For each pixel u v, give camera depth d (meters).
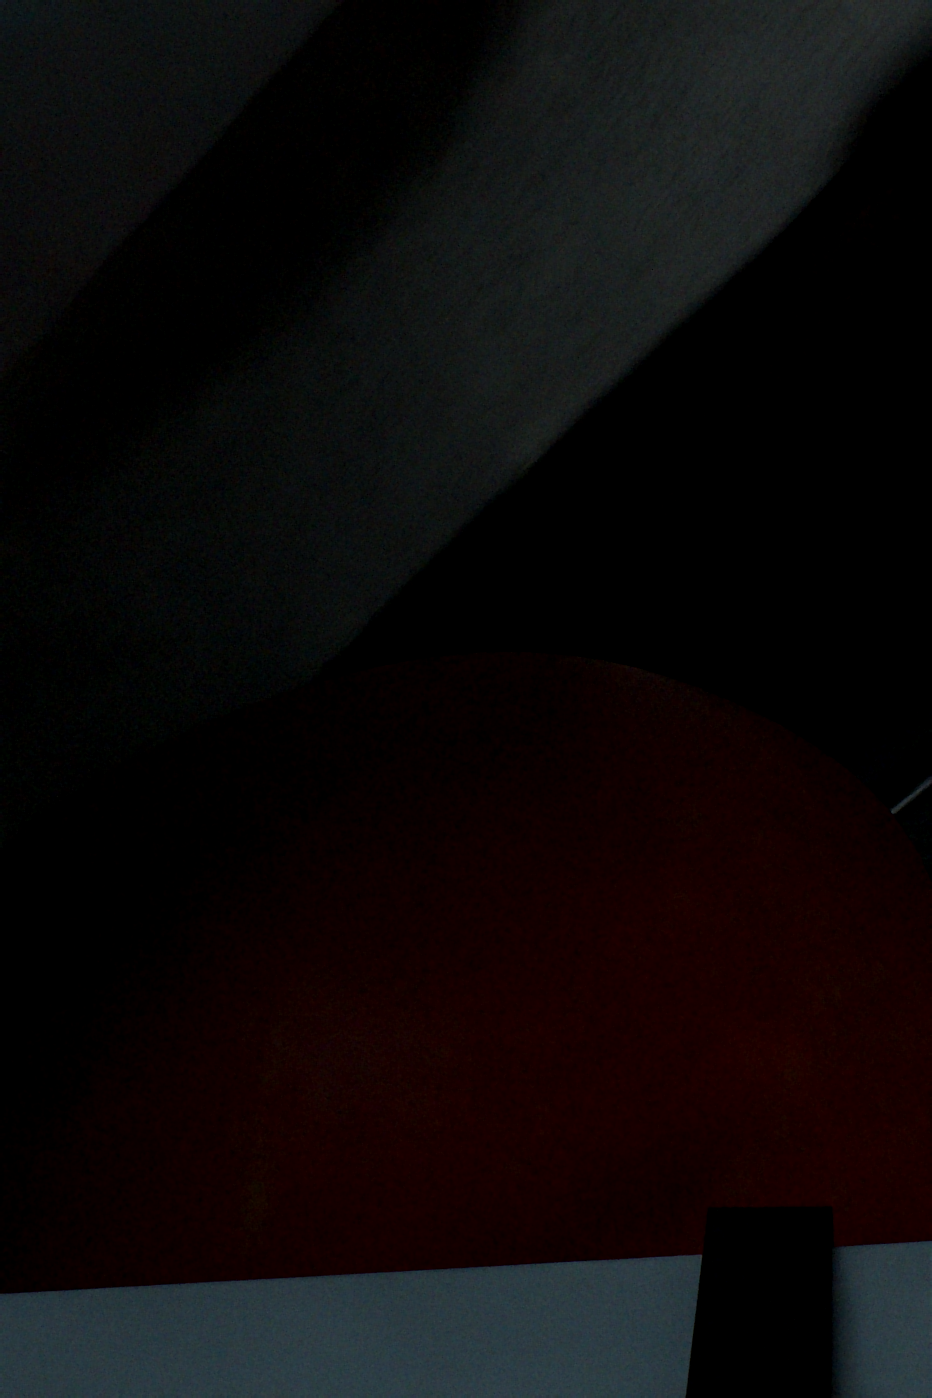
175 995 0.155
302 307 0.330
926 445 0.458
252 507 0.372
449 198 0.339
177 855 0.161
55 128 0.119
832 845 0.169
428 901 0.155
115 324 0.292
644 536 0.470
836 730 0.409
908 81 0.460
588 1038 0.152
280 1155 0.151
